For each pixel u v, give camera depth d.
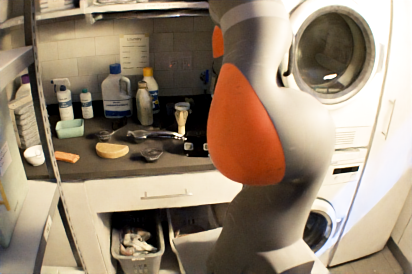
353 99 1.159
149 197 1.206
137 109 1.533
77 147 1.304
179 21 1.527
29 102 1.255
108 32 1.488
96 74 1.577
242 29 0.535
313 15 0.975
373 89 1.205
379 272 1.721
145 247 1.600
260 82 0.502
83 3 1.116
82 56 1.518
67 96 1.483
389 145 1.365
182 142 1.361
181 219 1.907
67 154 1.222
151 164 1.201
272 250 0.594
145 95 1.448
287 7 0.993
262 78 0.505
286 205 0.579
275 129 0.483
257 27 0.525
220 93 0.527
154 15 1.218
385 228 1.688
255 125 0.485
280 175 0.509
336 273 1.770
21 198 0.802
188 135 1.210
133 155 1.257
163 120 1.459
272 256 0.584
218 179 1.273
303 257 0.576
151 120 1.504
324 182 1.386
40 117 0.867
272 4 0.535
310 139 0.493
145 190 1.238
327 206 1.423
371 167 1.405
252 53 0.516
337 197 1.457
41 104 0.822
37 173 1.117
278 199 0.589
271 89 0.503
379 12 1.042
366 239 1.689
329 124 0.518
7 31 1.320
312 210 1.397
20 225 0.759
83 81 1.580
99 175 1.153
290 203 0.577
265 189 0.620
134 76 1.621
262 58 0.513
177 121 1.417
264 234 0.586
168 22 1.520
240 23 0.539
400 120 1.308
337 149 1.343
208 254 0.779
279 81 1.122
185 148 1.233
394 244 1.839
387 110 1.264
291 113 0.491
